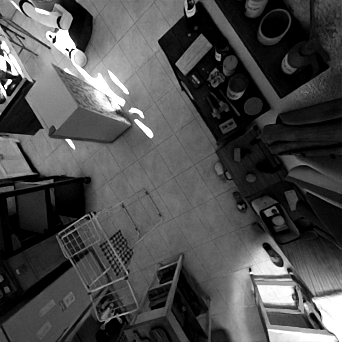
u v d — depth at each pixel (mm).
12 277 1688
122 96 2013
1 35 1473
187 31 953
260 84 853
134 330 1316
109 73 2025
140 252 2242
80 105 1243
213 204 1854
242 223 1786
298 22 464
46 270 1972
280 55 477
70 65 2180
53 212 2489
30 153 2627
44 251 2059
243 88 858
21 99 1553
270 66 488
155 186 2041
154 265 2201
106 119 1577
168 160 1945
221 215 1843
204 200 1879
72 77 1396
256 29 486
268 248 1659
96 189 2325
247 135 1227
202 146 1805
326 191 548
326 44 429
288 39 467
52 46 2226
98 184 2302
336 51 416
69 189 2220
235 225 1812
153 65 1849
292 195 1189
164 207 2042
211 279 1982
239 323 1949
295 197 1184
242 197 1750
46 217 1737
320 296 910
